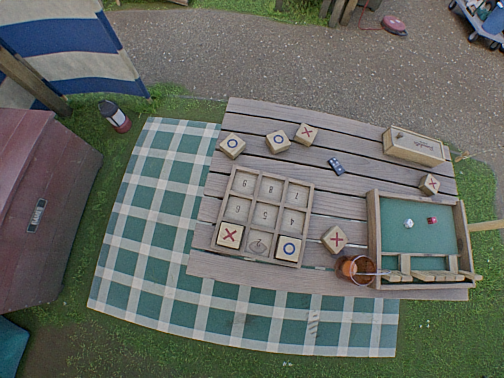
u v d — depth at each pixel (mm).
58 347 692
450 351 747
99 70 918
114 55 797
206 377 706
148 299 796
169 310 787
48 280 691
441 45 1550
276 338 770
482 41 1689
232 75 1217
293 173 513
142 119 1090
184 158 1015
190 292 818
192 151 1029
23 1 551
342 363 739
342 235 440
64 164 729
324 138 551
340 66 1303
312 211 484
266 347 756
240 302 816
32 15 607
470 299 830
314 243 460
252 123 555
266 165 517
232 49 1306
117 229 886
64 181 742
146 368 701
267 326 786
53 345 693
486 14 1532
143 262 846
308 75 1249
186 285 827
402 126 1161
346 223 478
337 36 1433
